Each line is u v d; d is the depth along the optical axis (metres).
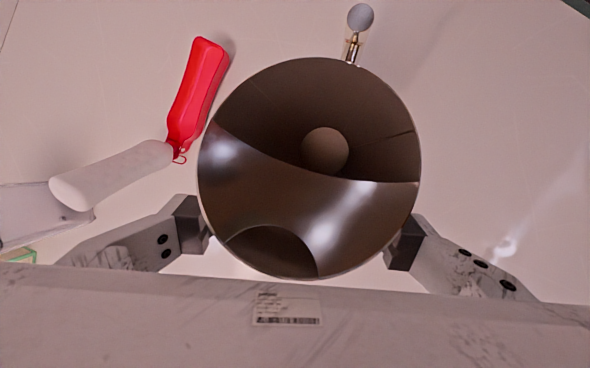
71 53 0.463
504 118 0.373
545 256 0.392
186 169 0.462
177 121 0.444
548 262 0.393
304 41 0.399
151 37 0.435
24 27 0.469
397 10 0.373
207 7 0.414
